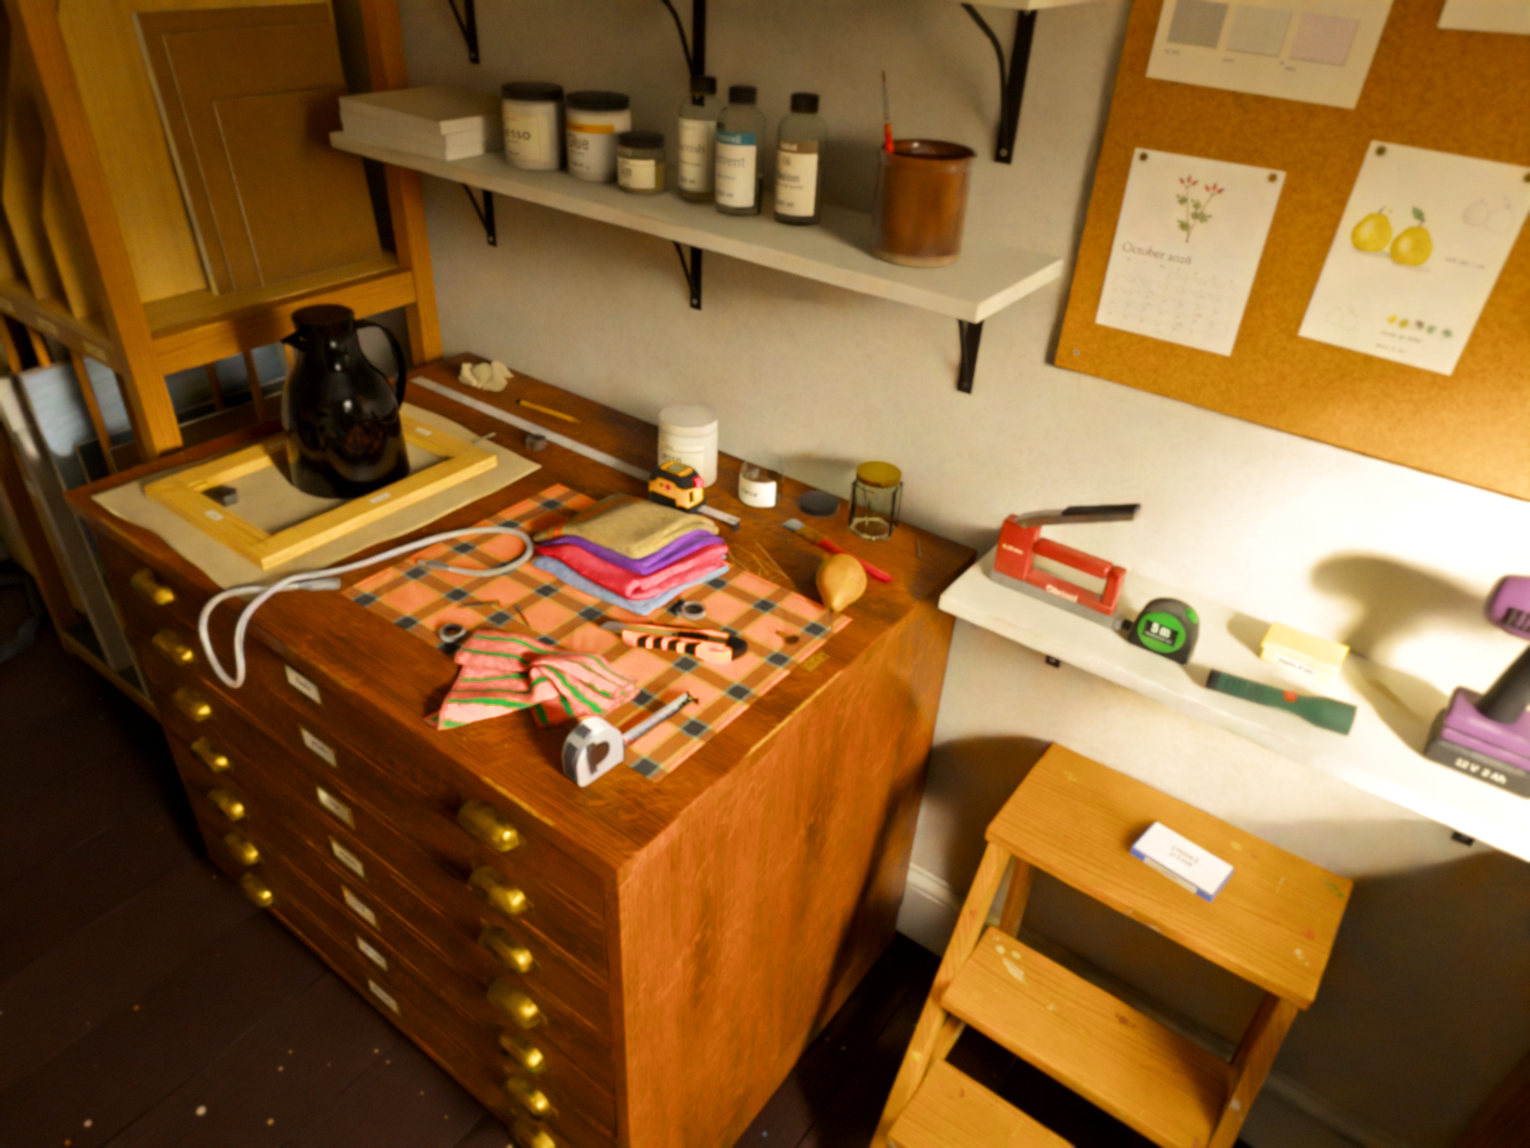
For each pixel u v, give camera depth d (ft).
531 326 6.323
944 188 3.808
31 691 8.079
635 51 5.000
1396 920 4.535
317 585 4.391
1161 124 3.714
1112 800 4.736
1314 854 4.639
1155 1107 4.257
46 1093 5.488
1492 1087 4.600
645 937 3.683
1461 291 3.384
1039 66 3.919
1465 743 3.539
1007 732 5.417
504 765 3.605
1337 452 3.866
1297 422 3.866
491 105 5.377
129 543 4.707
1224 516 4.229
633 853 3.307
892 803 5.460
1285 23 3.361
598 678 3.862
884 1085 5.728
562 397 6.140
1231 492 4.170
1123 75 3.720
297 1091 5.556
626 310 5.779
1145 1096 4.294
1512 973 4.319
